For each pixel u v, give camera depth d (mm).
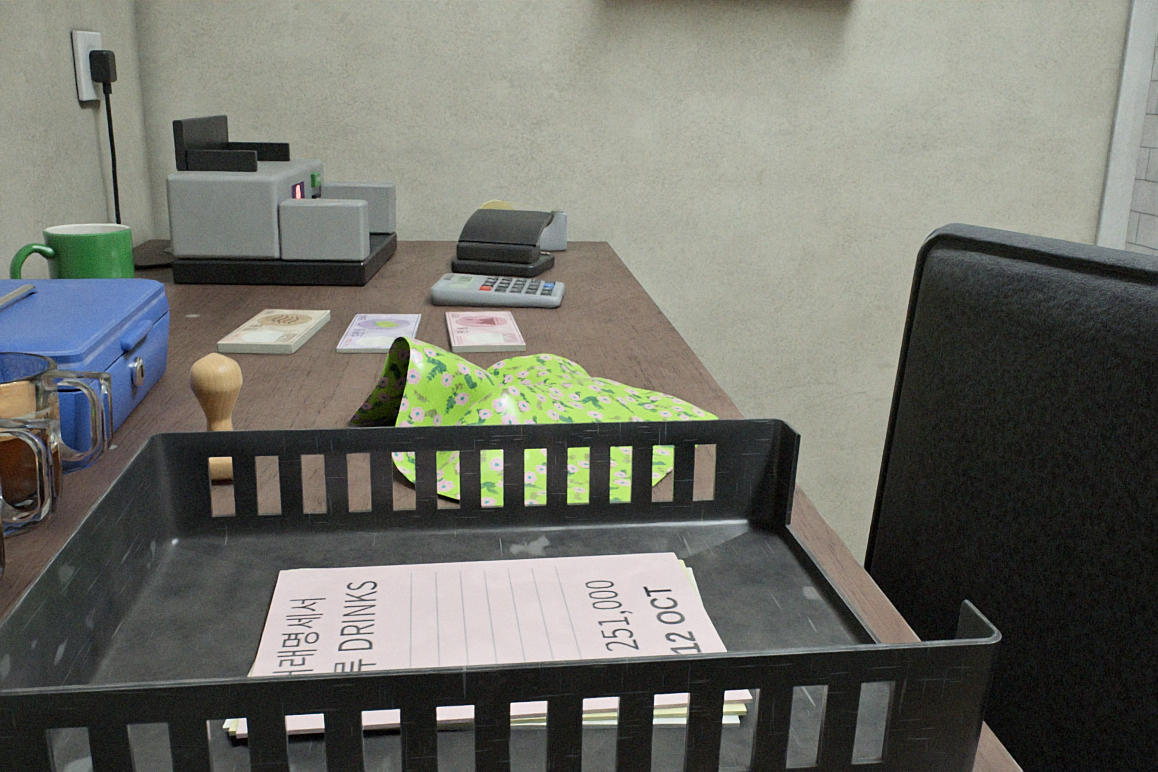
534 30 1653
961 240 653
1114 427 550
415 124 1674
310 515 590
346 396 866
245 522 586
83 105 1377
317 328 1081
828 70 1712
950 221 1800
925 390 667
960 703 380
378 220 1520
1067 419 572
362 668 452
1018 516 604
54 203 1280
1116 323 550
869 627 490
